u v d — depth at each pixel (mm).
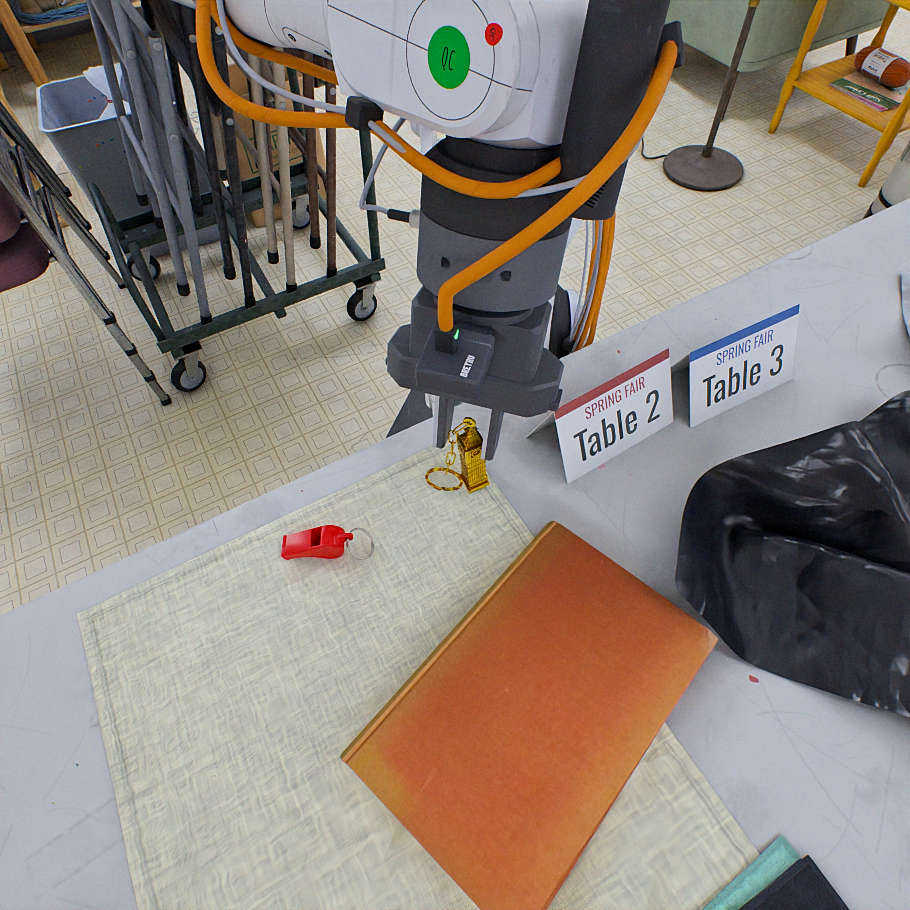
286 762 407
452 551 490
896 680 400
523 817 362
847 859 368
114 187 1677
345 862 375
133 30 1052
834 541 454
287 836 383
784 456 452
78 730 424
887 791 387
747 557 469
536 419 563
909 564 424
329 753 408
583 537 494
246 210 1783
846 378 578
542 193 300
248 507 520
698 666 408
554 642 420
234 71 1791
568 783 372
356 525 506
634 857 371
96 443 1489
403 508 514
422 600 468
